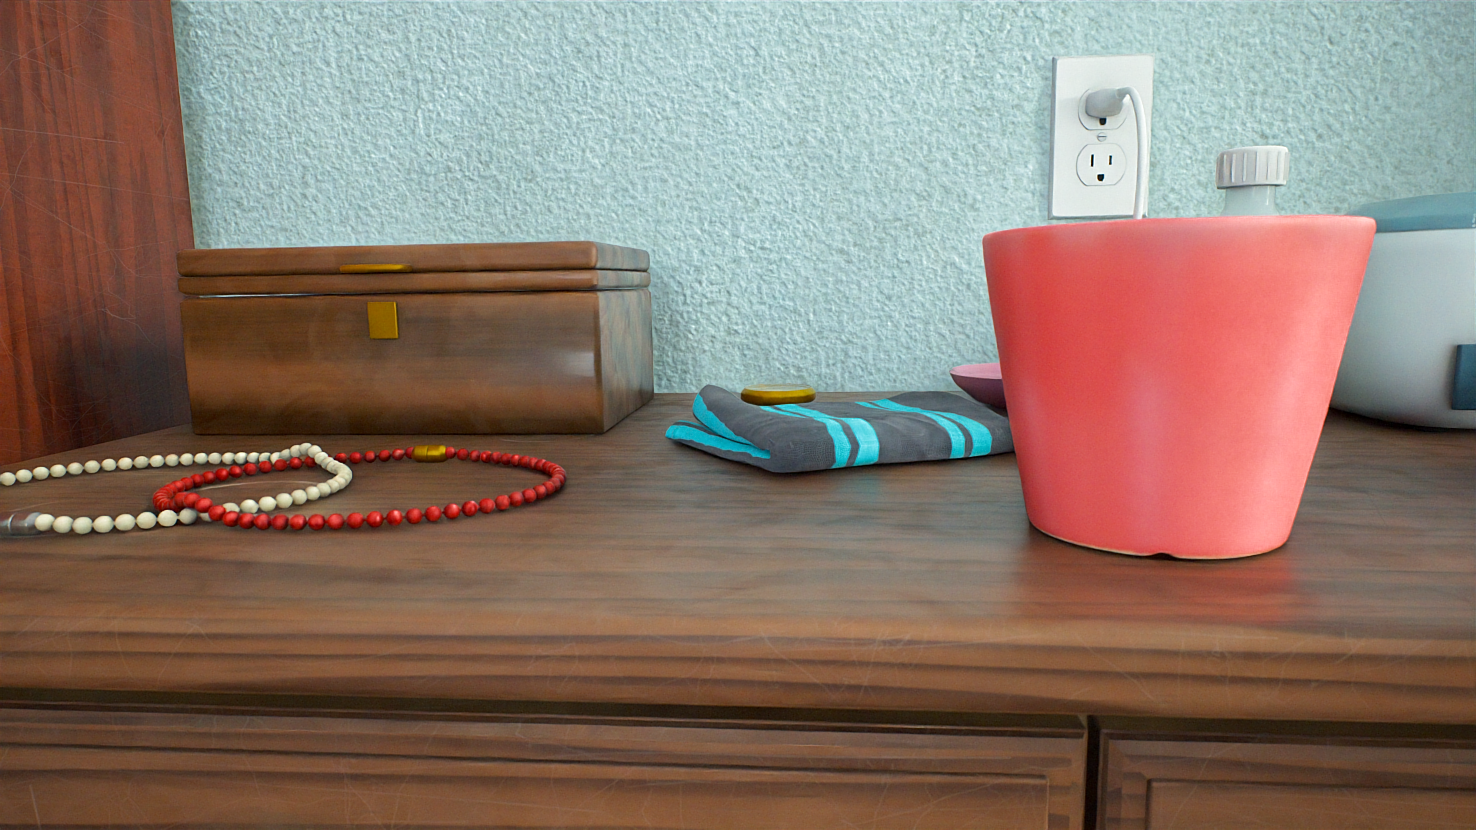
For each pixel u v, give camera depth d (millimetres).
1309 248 238
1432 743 235
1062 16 662
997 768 243
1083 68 661
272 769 260
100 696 273
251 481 400
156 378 677
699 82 692
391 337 507
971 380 565
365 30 709
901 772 244
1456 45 642
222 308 515
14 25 559
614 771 251
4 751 267
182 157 705
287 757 259
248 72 722
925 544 288
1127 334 252
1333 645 213
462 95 709
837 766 247
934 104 679
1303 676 214
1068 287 260
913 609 232
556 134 707
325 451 470
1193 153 668
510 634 231
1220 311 242
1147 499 263
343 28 710
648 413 587
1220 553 264
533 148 710
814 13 677
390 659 234
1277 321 243
